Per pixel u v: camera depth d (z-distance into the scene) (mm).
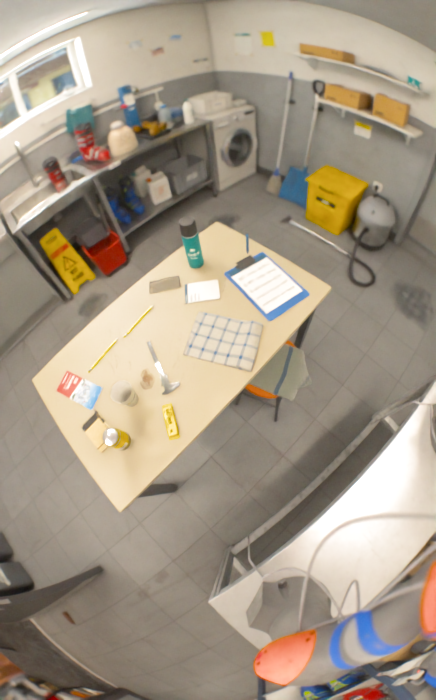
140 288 1187
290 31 1047
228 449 1552
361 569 616
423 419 802
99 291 2199
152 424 912
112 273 2278
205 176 2428
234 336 1025
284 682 206
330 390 1647
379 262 2080
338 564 638
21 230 1508
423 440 770
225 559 1046
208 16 1144
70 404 969
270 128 2218
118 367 1021
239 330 1032
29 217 1462
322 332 1832
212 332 1042
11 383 1886
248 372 965
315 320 1879
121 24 850
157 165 2485
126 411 940
